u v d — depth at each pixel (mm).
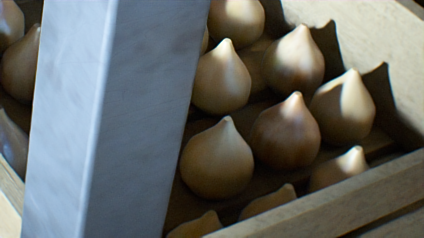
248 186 566
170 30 248
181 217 538
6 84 586
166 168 276
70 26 251
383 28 609
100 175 262
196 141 542
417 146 603
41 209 286
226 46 594
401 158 476
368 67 626
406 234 509
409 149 609
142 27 242
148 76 252
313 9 658
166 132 268
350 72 588
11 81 582
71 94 257
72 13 249
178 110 266
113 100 250
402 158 476
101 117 251
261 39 694
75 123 259
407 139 609
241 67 601
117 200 271
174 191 555
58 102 264
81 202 265
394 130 617
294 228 438
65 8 251
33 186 288
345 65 643
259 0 702
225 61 594
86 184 262
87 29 244
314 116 597
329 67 656
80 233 271
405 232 507
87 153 257
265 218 429
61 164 270
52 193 278
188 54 256
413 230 511
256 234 423
